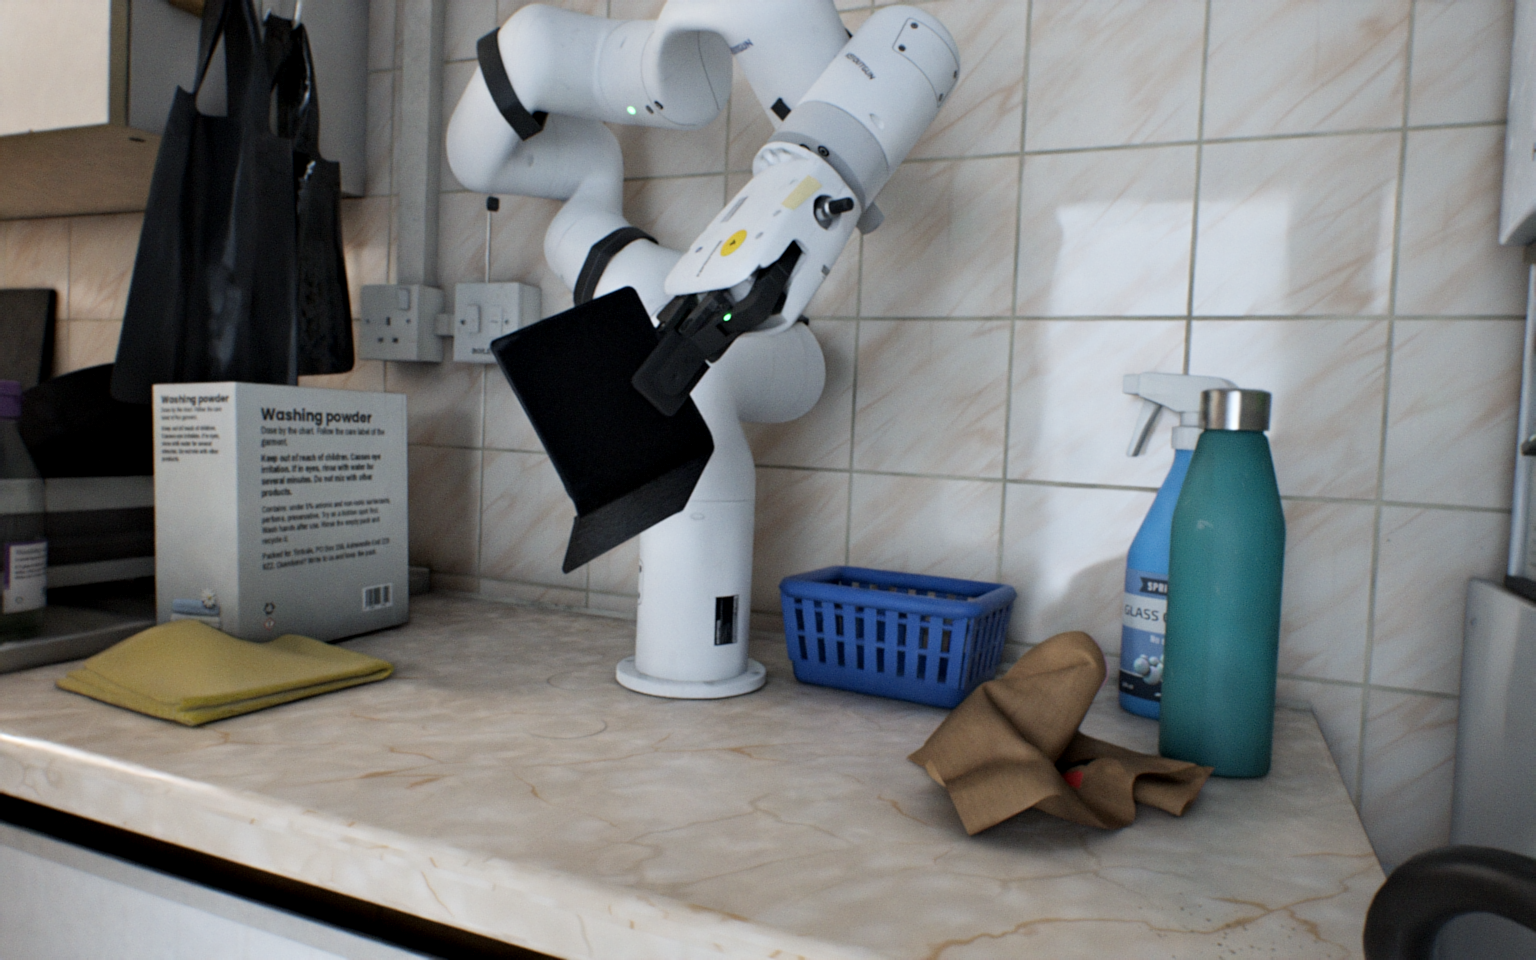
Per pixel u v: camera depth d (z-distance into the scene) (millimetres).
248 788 560
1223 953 425
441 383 1190
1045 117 911
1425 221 798
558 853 494
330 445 903
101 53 943
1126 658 798
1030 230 918
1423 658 804
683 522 790
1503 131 776
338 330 1178
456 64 1172
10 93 998
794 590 825
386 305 1164
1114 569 895
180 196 932
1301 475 836
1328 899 481
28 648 787
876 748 680
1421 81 797
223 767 590
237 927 578
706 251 597
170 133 915
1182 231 868
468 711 723
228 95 1014
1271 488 651
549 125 917
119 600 1008
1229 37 850
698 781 602
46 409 921
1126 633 799
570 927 460
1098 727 753
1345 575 825
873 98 606
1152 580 778
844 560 996
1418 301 801
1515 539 712
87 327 1441
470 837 508
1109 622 898
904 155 637
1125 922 449
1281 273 838
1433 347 797
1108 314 893
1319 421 830
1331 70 821
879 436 979
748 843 516
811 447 1007
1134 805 594
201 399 822
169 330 933
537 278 1133
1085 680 604
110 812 585
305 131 1115
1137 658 788
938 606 766
